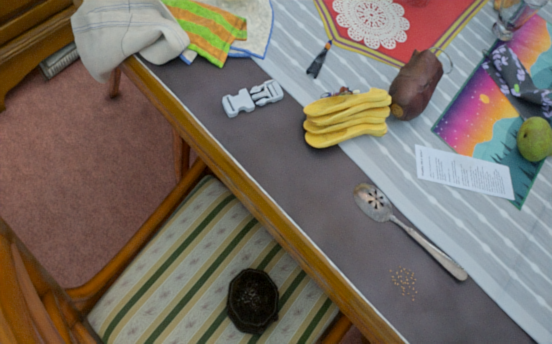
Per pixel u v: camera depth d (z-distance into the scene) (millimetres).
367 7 939
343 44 872
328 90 810
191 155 1643
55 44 1632
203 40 794
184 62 789
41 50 1597
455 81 878
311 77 818
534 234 735
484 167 783
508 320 655
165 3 825
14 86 1660
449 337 628
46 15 1562
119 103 1700
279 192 696
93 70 829
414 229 703
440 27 948
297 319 920
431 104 837
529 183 784
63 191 1495
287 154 731
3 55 1497
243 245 977
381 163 752
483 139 815
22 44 1533
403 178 745
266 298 890
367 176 737
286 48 843
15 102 1627
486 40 956
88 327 893
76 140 1595
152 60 771
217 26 805
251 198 704
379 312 631
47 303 730
